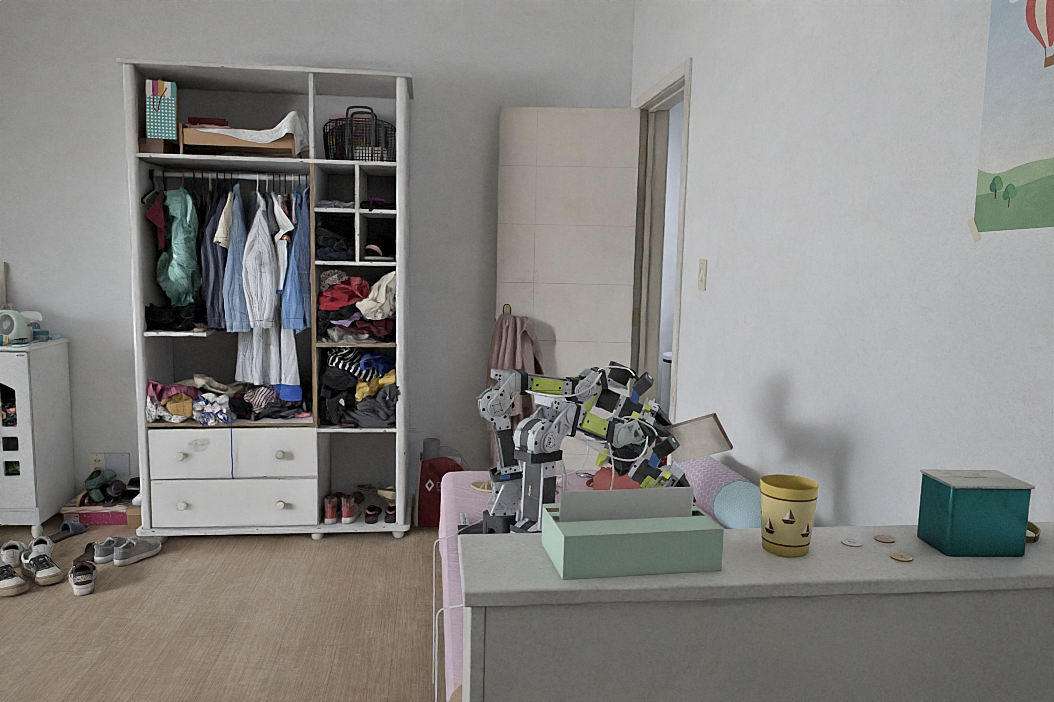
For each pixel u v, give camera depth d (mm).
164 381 3794
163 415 3508
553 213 3899
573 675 843
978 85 1472
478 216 4035
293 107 3833
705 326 2930
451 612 1745
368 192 3927
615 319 3951
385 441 4099
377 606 2985
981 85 1464
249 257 3466
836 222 1986
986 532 932
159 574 3236
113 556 3371
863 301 1859
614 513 916
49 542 3416
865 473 1846
